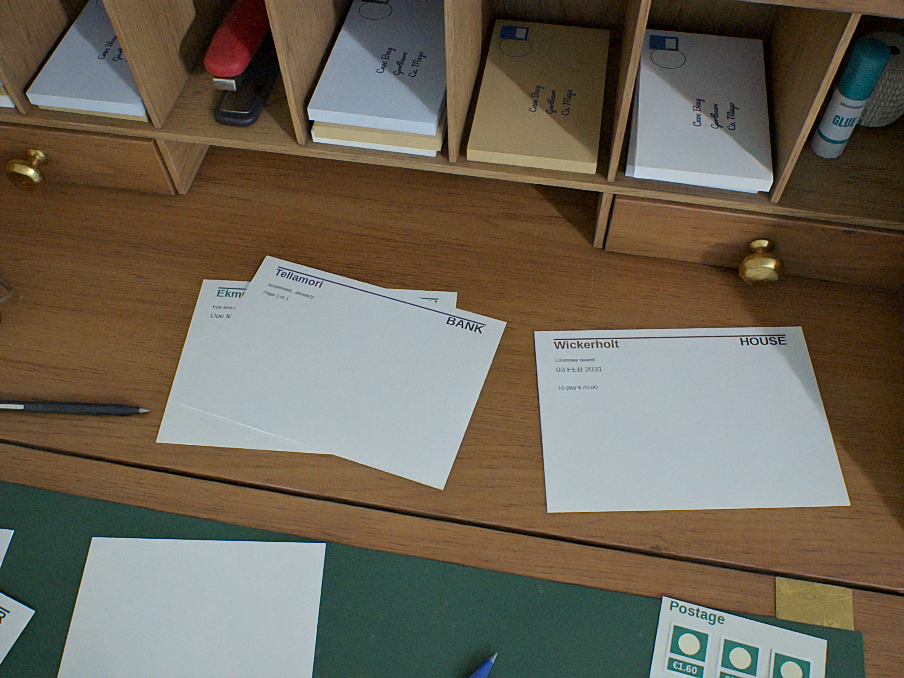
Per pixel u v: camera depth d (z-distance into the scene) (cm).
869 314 65.4
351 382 62.7
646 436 59.9
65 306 67.4
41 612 54.0
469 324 65.3
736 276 67.6
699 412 60.9
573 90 67.3
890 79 61.8
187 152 72.6
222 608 53.8
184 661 52.0
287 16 58.2
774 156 62.5
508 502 57.5
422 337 64.7
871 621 52.7
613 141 61.1
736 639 52.1
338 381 62.8
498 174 64.4
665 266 68.3
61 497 58.3
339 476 58.8
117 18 58.8
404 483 58.5
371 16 69.2
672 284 67.3
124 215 72.6
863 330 64.6
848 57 64.0
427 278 68.1
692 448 59.3
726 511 56.8
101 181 73.6
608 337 64.5
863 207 61.6
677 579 54.5
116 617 53.6
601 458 59.1
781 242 64.2
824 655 51.5
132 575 55.1
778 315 65.5
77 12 73.8
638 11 51.4
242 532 56.7
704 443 59.5
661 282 67.4
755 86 65.5
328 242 70.4
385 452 59.5
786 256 65.5
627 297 66.7
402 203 72.6
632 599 53.8
